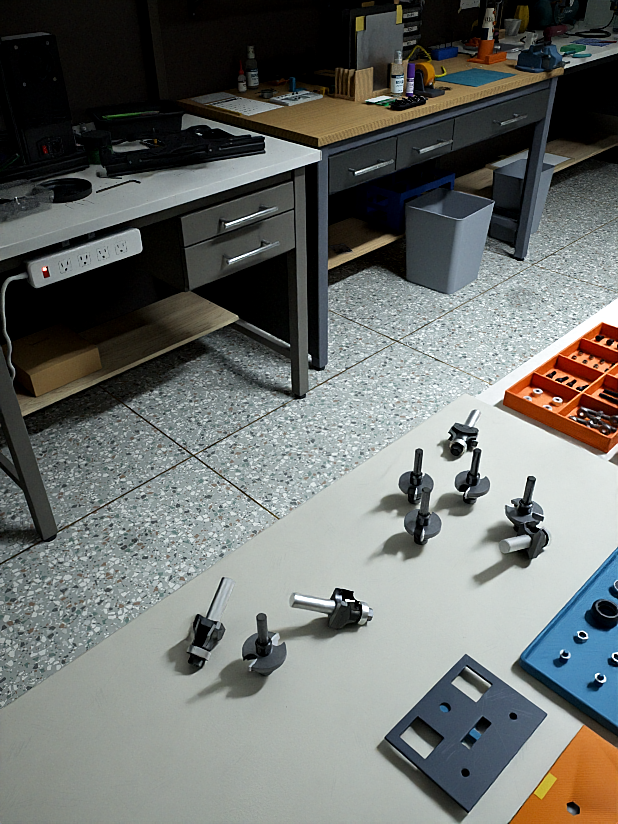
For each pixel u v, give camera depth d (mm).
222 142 1668
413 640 595
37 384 1962
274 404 2228
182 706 550
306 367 2195
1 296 1414
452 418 847
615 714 536
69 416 2193
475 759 503
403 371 2371
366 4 2205
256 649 554
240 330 2339
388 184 3235
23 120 1557
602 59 2985
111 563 1704
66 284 2304
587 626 600
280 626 609
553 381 906
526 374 958
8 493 1912
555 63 2518
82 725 539
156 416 2186
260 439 2085
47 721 542
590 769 494
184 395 2276
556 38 3152
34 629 1553
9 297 2186
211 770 509
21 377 1997
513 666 574
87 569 1690
